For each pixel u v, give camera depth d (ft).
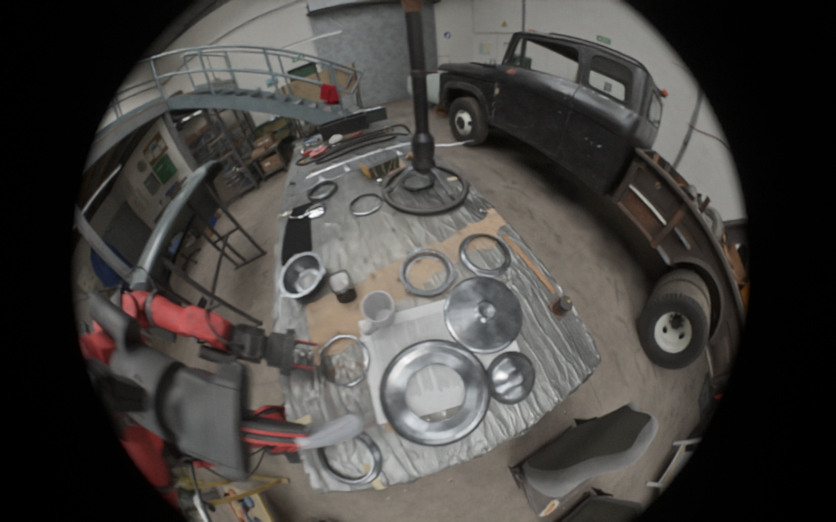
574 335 1.497
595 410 2.515
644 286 3.867
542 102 3.950
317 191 3.164
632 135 2.056
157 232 1.674
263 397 3.432
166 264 1.821
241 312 3.863
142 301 0.502
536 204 6.269
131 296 0.402
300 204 3.011
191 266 6.389
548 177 7.280
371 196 2.880
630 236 5.102
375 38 10.768
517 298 1.771
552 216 5.895
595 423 1.534
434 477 2.443
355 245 2.362
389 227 2.475
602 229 5.415
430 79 9.840
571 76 7.271
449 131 10.408
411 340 1.691
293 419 1.293
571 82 2.757
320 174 3.395
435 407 1.350
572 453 1.180
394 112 14.037
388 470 1.050
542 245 5.251
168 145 3.598
